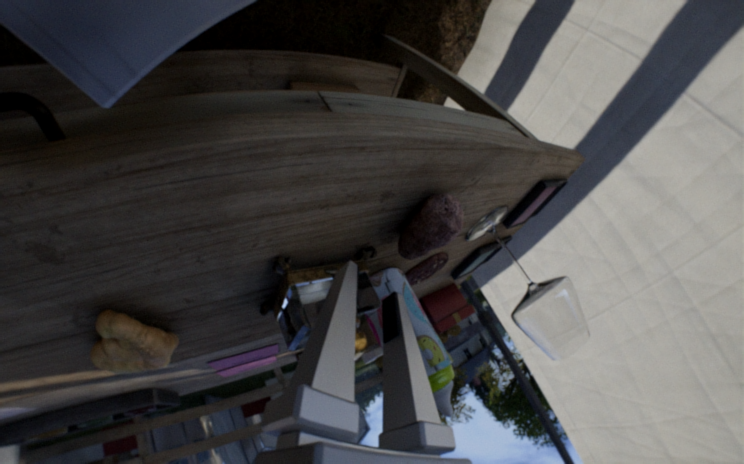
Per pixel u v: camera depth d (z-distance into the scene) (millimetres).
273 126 113
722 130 292
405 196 207
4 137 77
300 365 84
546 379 832
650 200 475
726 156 298
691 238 390
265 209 144
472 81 908
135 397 287
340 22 624
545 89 671
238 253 163
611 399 592
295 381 77
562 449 720
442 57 887
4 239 54
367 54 761
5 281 63
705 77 288
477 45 824
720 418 308
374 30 692
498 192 299
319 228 187
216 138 96
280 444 56
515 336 954
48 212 62
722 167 309
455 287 677
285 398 62
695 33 272
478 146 195
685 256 407
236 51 430
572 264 724
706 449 324
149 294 142
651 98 411
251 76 496
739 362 288
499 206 345
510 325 972
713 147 317
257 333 310
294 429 56
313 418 55
